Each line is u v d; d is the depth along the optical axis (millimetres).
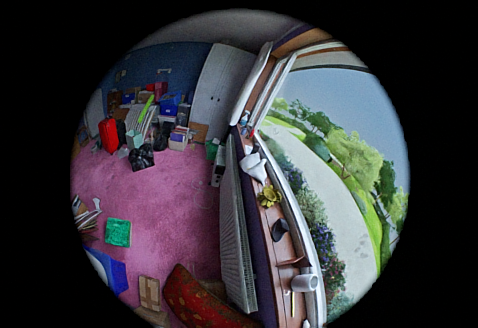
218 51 831
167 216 857
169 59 884
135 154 938
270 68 891
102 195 477
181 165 1415
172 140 1422
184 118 1670
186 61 1084
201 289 342
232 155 1036
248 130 1374
